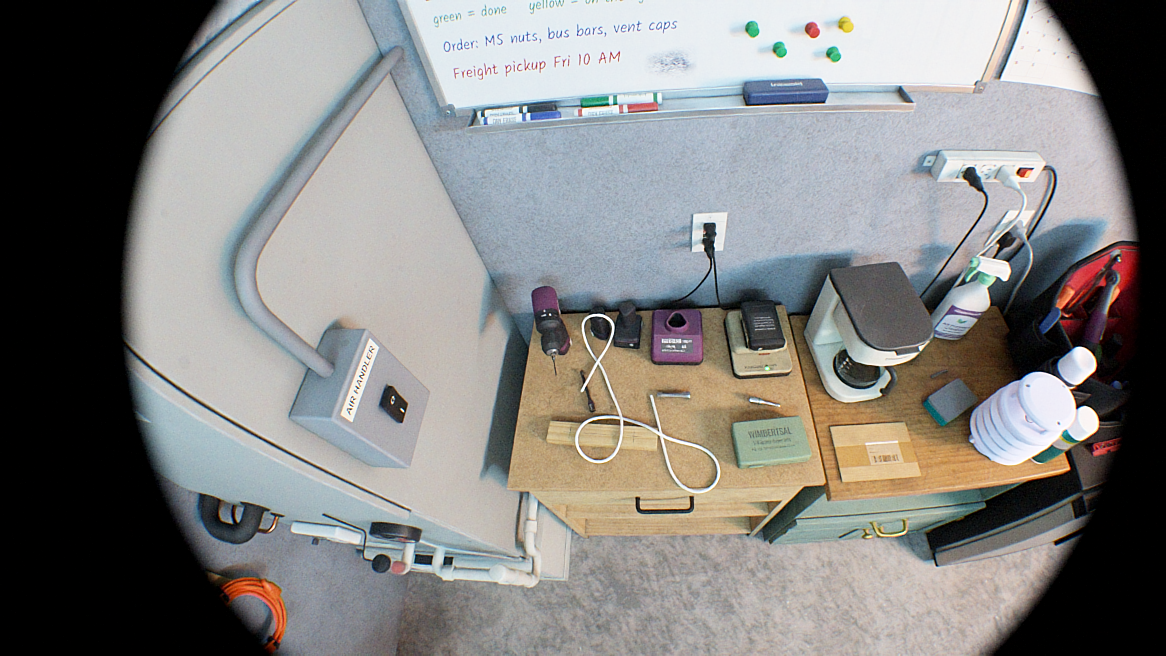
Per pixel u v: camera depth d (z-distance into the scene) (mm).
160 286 309
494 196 880
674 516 1267
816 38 616
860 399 996
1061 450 800
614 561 1581
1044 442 730
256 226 388
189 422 352
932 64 634
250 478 518
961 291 977
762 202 888
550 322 920
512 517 1137
